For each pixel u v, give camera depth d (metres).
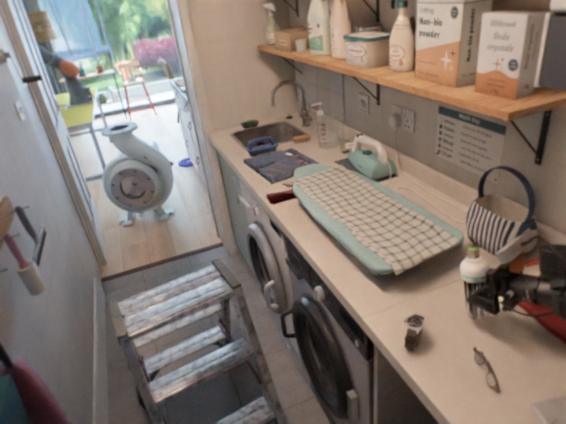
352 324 1.155
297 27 2.359
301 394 1.896
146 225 3.471
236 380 2.003
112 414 1.903
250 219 2.112
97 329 2.233
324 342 1.331
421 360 0.899
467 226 1.240
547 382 0.815
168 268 2.890
